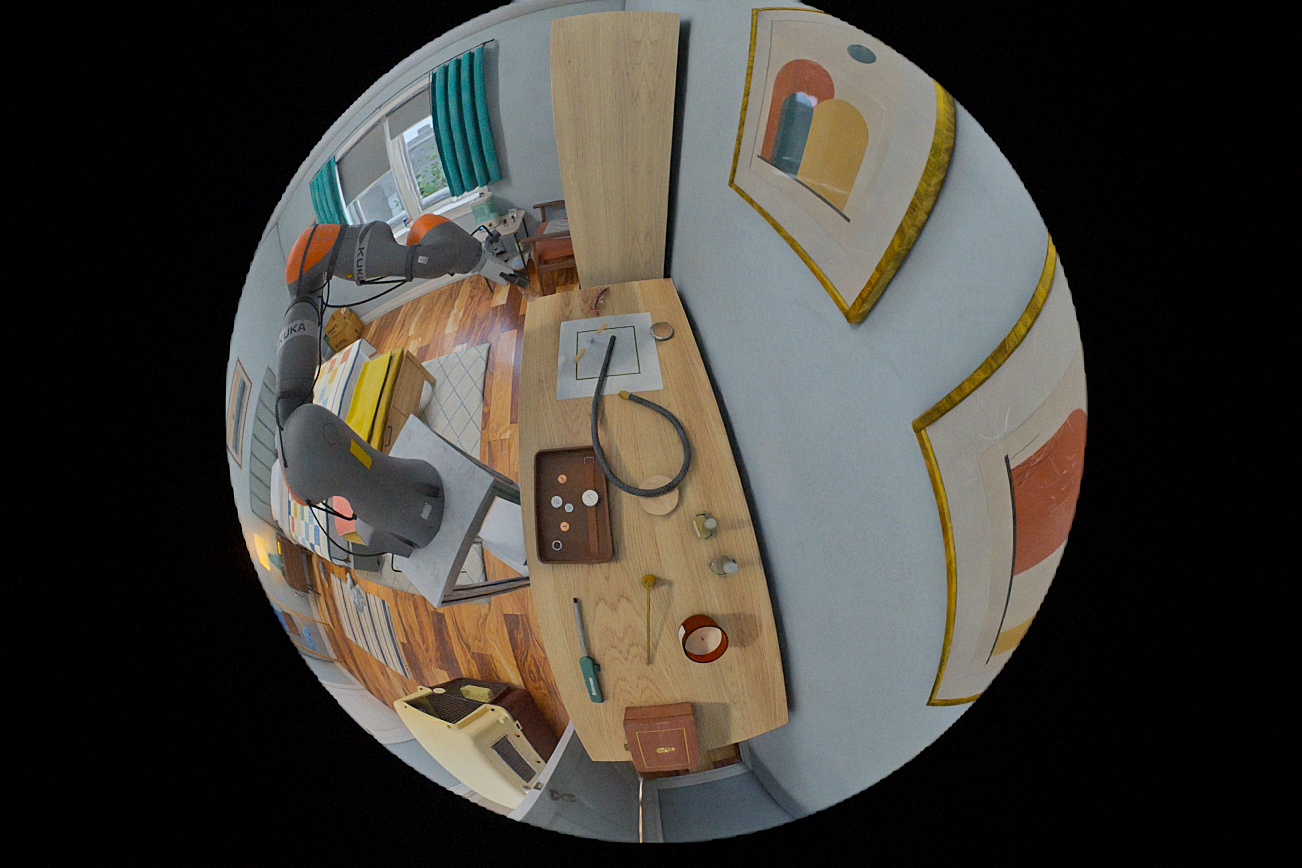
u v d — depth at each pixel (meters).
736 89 0.239
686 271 0.827
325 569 0.785
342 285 1.420
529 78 0.733
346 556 0.733
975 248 0.072
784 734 0.344
